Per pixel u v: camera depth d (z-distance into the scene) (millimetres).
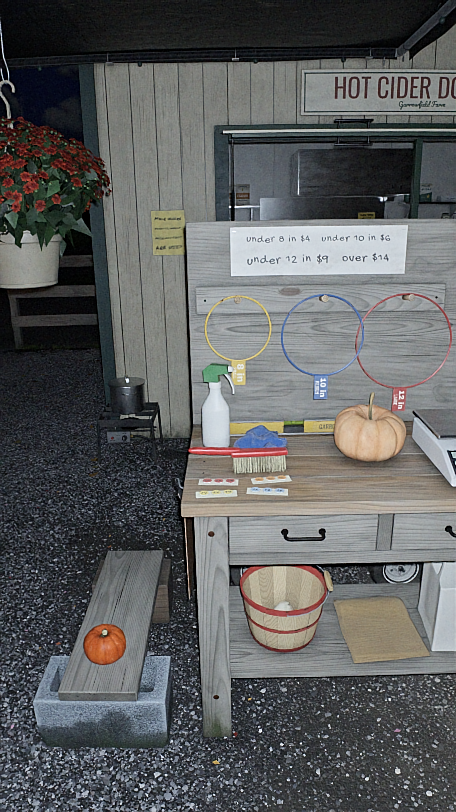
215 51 3272
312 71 3360
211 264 1813
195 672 2022
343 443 1645
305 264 1810
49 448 4054
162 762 1670
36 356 6799
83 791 1580
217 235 1784
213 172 3569
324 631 1889
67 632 2228
